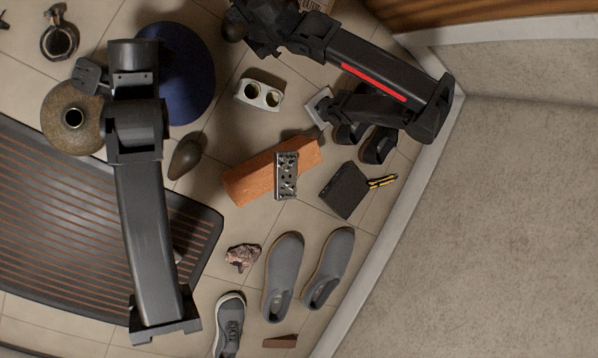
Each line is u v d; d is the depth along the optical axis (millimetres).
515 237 729
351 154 952
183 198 734
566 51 560
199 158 672
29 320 599
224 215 801
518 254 706
